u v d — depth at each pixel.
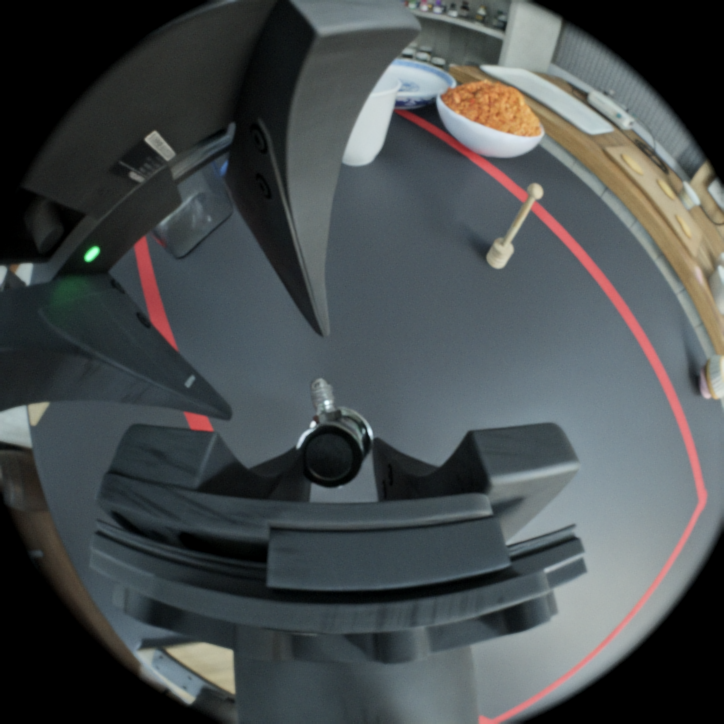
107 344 0.054
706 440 0.221
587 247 0.302
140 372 0.064
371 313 0.272
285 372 0.257
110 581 0.181
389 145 0.347
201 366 0.259
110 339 0.057
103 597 0.169
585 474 0.227
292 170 0.052
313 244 0.079
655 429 0.234
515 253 0.294
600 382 0.252
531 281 0.284
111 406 0.246
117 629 0.154
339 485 0.118
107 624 0.688
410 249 0.293
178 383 0.085
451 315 0.272
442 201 0.314
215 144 0.079
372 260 0.289
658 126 0.364
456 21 0.450
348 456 0.119
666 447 0.227
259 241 0.108
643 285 0.290
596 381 0.253
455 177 0.328
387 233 0.298
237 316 0.273
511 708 0.128
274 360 0.260
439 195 0.317
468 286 0.281
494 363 0.259
